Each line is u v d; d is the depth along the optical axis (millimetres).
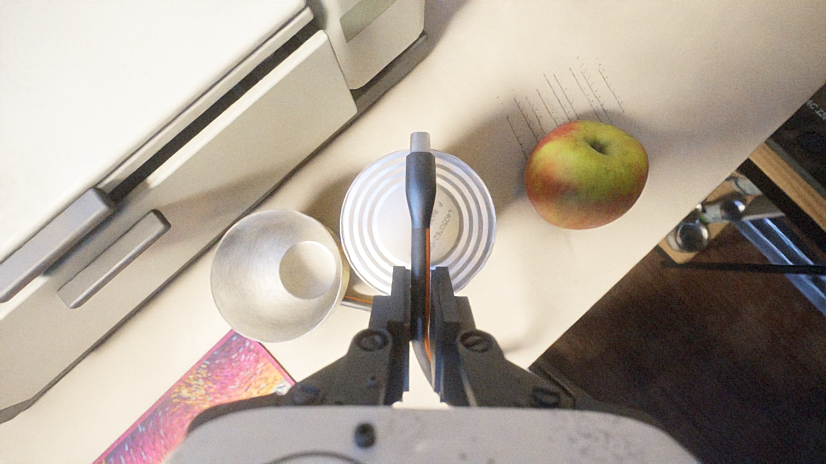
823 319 977
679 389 967
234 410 85
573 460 58
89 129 140
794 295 984
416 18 221
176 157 157
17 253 139
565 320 261
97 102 141
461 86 279
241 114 161
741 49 278
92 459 258
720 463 948
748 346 974
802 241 997
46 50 144
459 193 169
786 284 987
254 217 214
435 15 285
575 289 263
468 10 285
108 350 265
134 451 257
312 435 63
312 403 84
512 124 276
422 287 133
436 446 60
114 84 142
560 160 210
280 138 201
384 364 90
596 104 276
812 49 277
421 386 259
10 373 192
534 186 228
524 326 261
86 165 139
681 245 900
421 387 259
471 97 278
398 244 167
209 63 142
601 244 266
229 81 151
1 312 152
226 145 171
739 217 856
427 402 258
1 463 259
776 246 994
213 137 159
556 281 264
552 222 236
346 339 263
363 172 172
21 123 141
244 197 226
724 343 976
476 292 264
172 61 142
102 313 212
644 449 61
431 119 277
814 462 943
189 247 225
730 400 962
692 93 275
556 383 640
